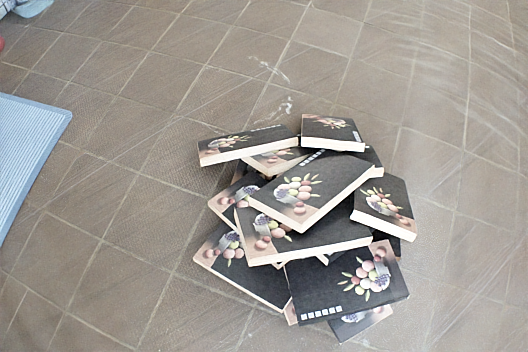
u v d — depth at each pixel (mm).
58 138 782
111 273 659
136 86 847
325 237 530
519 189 737
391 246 619
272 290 593
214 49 897
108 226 700
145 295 643
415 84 857
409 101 833
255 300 643
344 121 754
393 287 557
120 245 683
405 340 608
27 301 628
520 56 930
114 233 692
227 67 869
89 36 932
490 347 593
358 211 545
